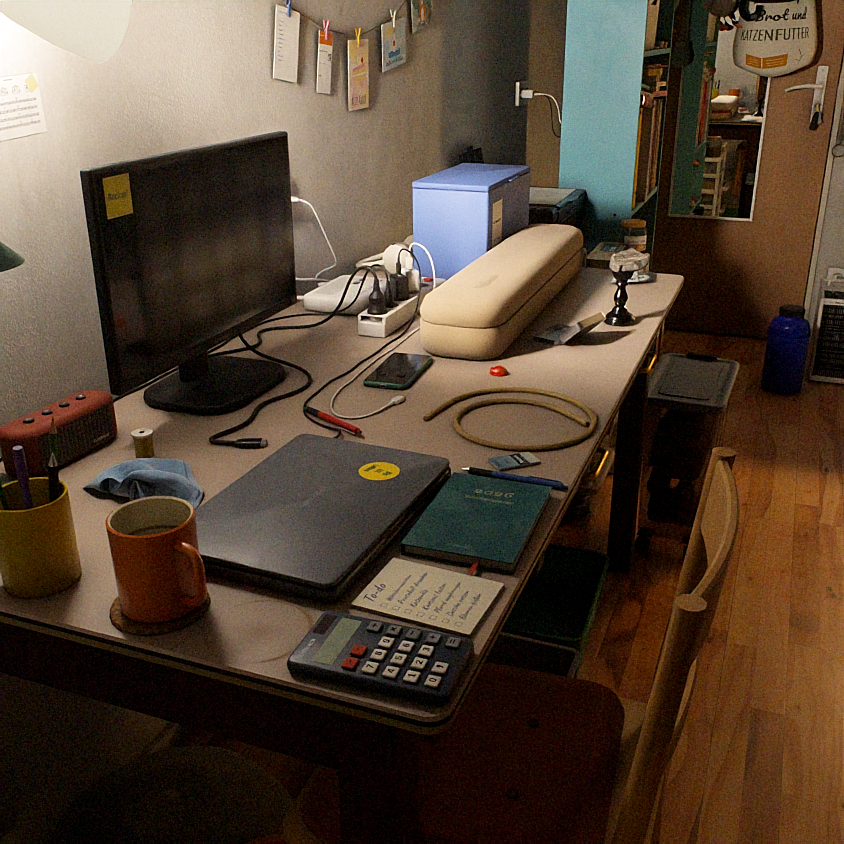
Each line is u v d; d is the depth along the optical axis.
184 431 1.319
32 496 0.966
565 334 1.651
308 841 1.013
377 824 0.849
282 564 0.943
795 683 1.949
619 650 2.055
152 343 1.279
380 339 1.706
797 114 3.734
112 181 1.157
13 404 1.288
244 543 0.982
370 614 0.904
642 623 2.148
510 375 1.526
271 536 0.995
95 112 1.359
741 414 3.307
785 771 1.719
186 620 0.888
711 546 0.989
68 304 1.361
